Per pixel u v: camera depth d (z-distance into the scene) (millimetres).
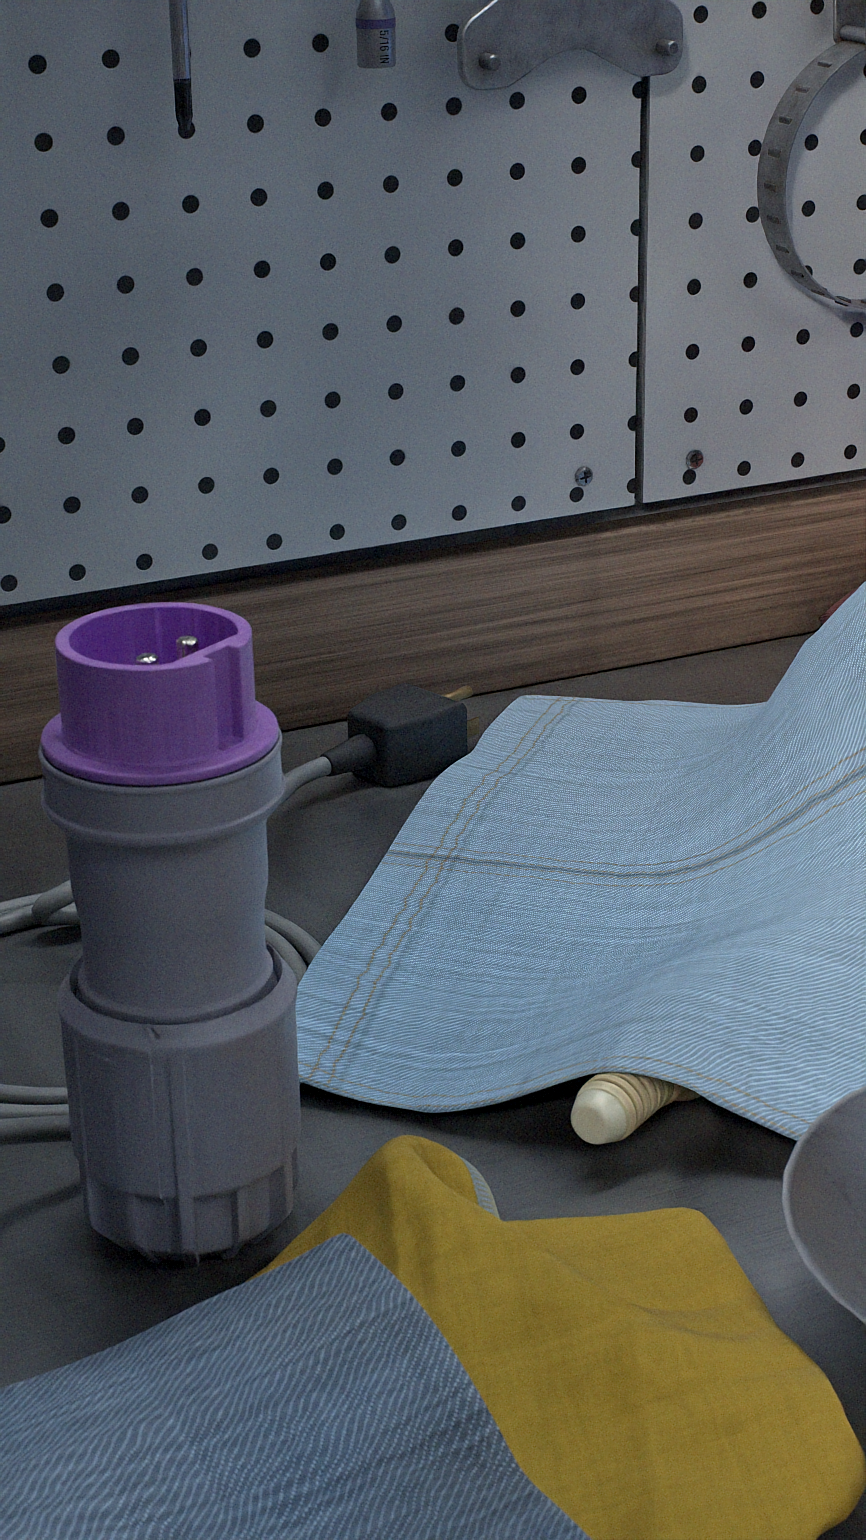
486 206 905
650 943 772
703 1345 553
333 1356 557
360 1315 567
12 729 903
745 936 731
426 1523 520
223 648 570
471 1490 529
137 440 881
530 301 927
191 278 867
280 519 916
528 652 985
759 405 986
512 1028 722
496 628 975
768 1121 658
